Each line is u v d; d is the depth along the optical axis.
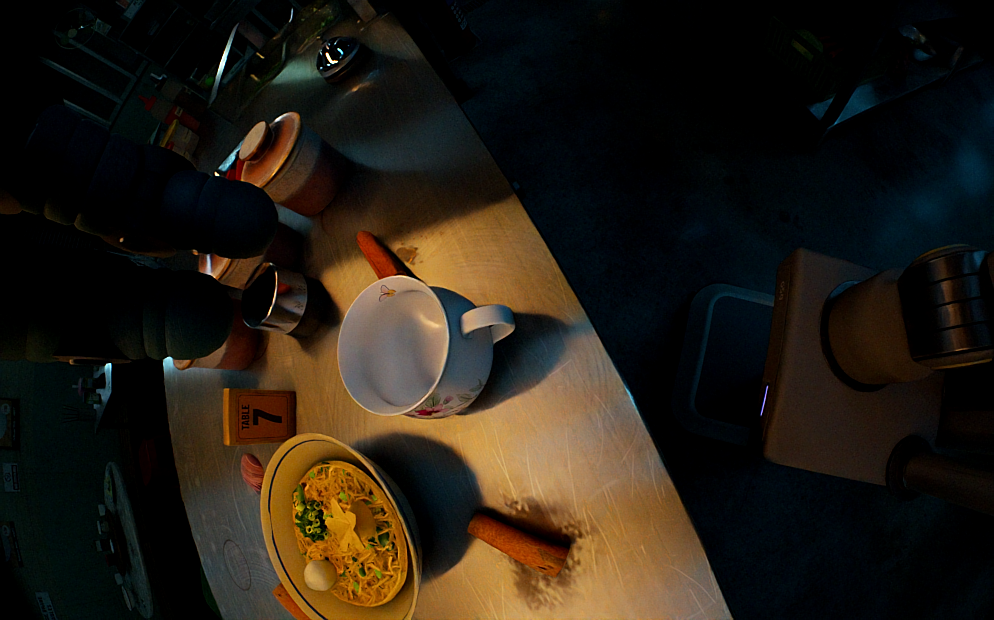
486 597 0.247
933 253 0.169
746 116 1.059
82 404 1.423
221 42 1.827
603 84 1.270
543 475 0.249
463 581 0.255
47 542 0.751
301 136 0.294
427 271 0.307
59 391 1.256
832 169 0.927
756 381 0.751
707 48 1.140
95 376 1.280
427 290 0.206
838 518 0.785
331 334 0.336
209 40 1.738
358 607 0.234
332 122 0.405
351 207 0.356
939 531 0.604
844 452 0.311
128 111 1.716
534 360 0.265
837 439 0.317
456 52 1.243
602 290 1.155
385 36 0.413
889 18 0.337
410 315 0.279
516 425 0.262
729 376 0.775
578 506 0.238
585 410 0.247
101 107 2.346
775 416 0.353
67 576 0.775
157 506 1.534
